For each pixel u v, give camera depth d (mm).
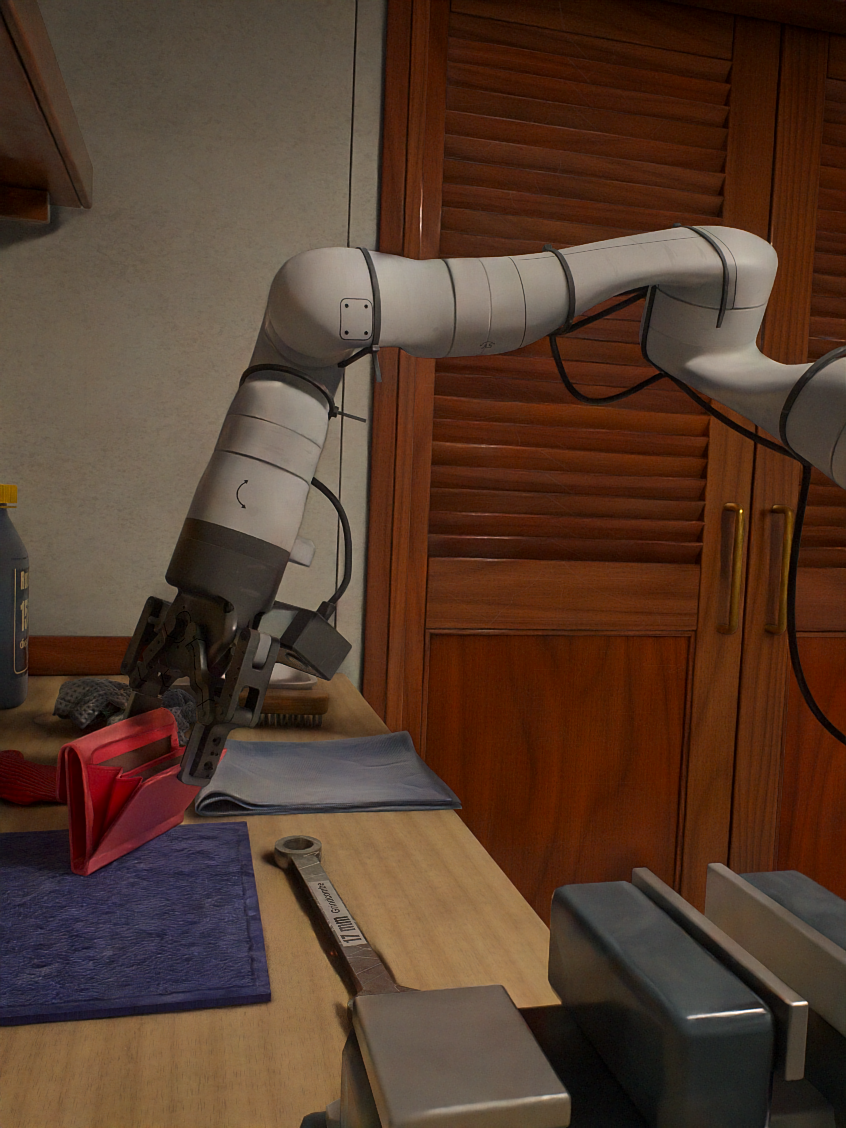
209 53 1186
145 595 1218
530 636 1446
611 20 1392
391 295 605
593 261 646
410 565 1381
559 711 1468
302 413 595
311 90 1219
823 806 1600
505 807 1458
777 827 1573
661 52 1416
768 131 1467
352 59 1229
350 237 1246
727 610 1515
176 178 1188
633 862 1520
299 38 1211
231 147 1201
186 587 577
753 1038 245
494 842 1458
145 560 1214
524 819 1468
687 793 1524
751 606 1525
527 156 1384
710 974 264
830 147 1497
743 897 321
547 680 1459
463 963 462
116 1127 332
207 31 1183
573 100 1402
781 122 1471
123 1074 362
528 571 1427
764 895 316
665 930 291
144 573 1215
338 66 1225
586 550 1459
